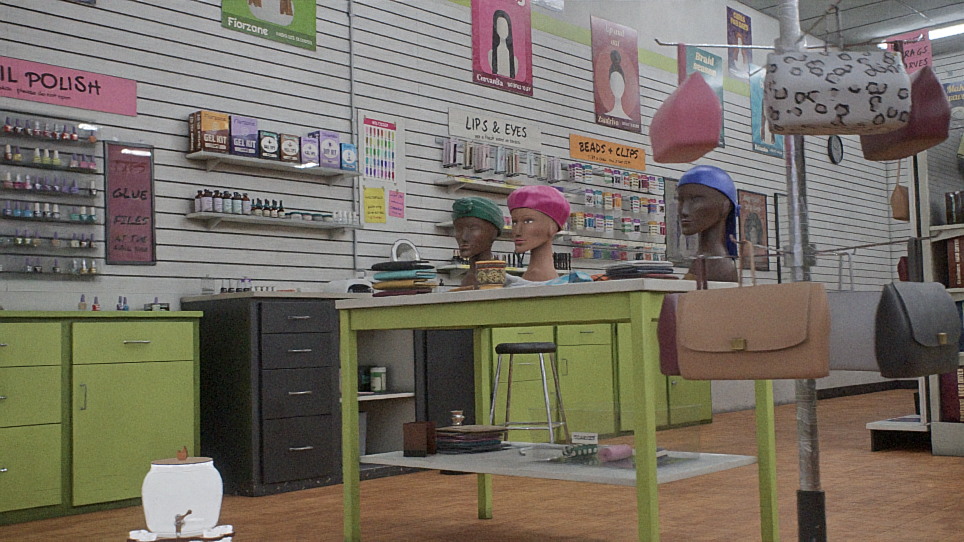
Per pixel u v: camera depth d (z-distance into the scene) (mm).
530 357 6177
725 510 3858
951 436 5325
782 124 1482
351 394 3365
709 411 7661
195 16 5125
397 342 5432
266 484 4572
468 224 3641
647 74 8116
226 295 4692
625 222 7574
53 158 4496
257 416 4559
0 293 4328
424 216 6200
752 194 9265
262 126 5367
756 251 9255
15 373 4015
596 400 6637
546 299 2831
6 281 4349
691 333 1573
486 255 3705
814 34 10408
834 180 10602
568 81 7347
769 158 9563
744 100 9273
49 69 4537
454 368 5468
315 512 4065
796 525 3520
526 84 6984
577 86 7423
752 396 9047
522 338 6133
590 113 7520
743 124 9259
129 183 4787
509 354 6037
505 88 6819
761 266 9307
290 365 4684
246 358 4578
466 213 3635
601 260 7509
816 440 1653
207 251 5078
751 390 9040
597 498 4229
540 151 7053
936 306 1556
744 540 3288
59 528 3853
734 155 9101
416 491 4566
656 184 8114
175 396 4519
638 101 7985
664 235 7962
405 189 6084
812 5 9461
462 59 6536
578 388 6505
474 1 6644
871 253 11197
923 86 1606
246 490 4551
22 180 4425
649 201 7878
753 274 1537
